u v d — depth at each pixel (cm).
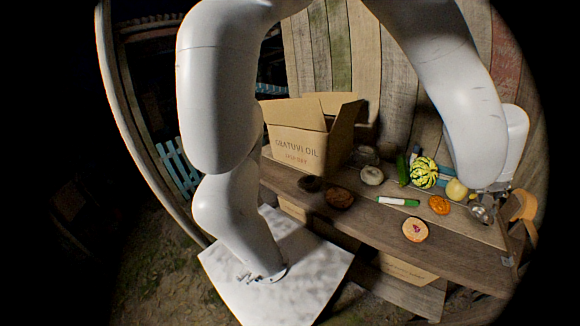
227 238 17.0
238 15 7.1
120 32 40.7
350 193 42.7
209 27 6.3
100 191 154.3
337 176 51.3
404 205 34.3
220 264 32.9
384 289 44.0
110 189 216.9
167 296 61.0
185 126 10.1
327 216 36.4
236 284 28.0
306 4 9.1
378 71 50.9
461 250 17.3
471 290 34.0
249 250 20.5
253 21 8.2
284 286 27.8
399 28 8.0
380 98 57.0
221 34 7.0
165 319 44.6
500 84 15.4
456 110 8.7
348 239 61.6
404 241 25.3
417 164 36.5
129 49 76.3
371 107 62.1
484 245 14.5
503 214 15.0
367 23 41.1
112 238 94.0
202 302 64.4
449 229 23.3
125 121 28.5
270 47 276.6
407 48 9.5
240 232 16.9
